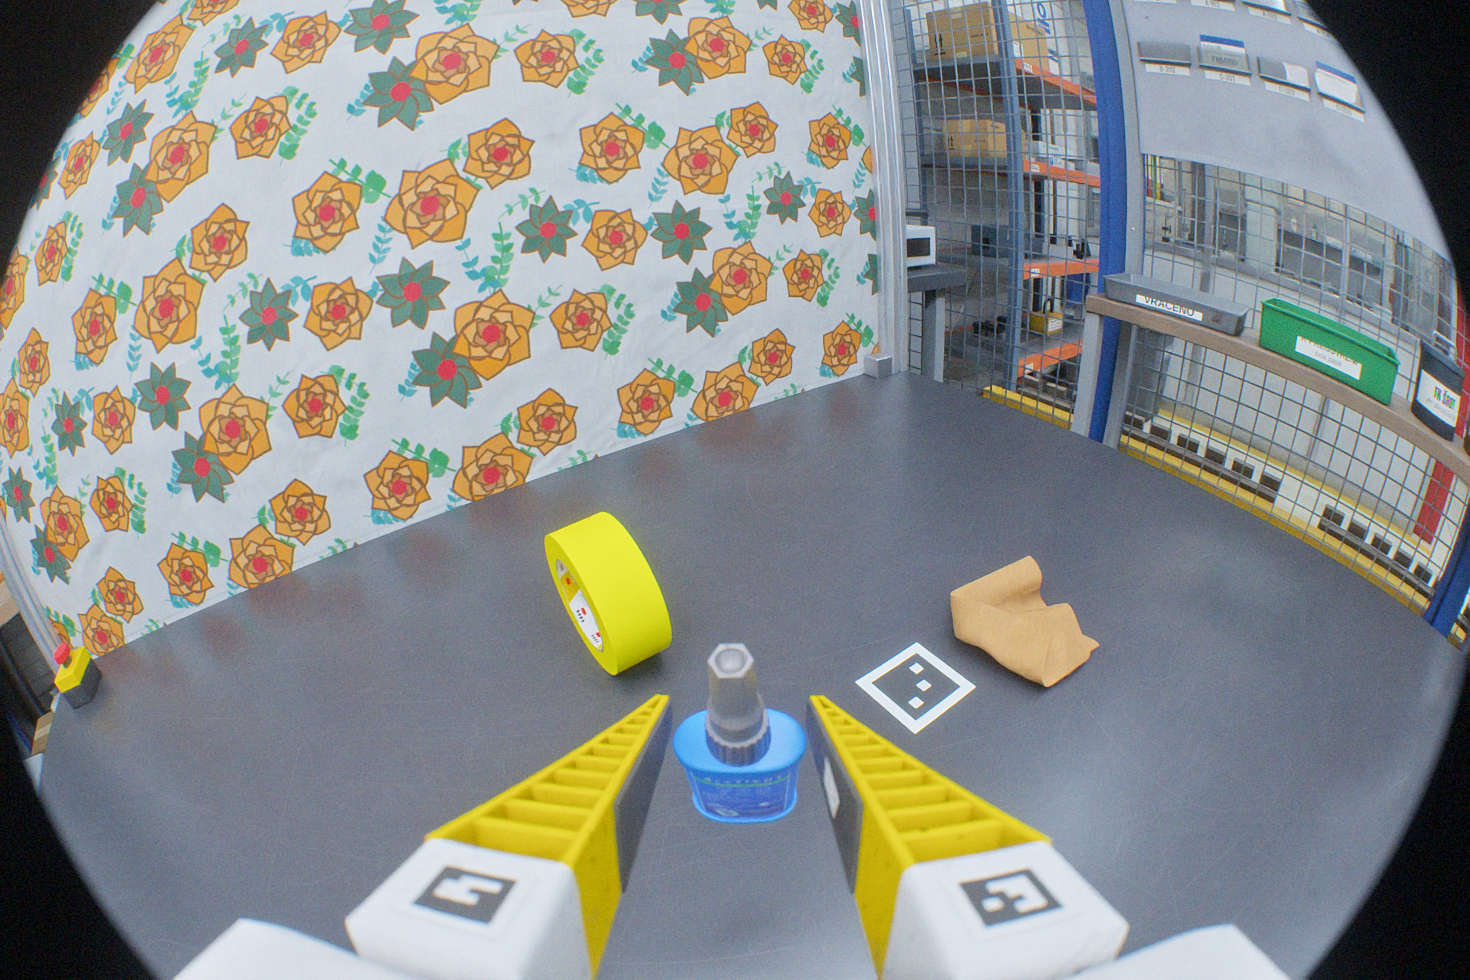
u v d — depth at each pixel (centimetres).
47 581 33.8
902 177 85.4
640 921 26.4
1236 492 93.4
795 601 51.4
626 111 62.7
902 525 60.1
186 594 52.0
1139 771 29.5
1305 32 25.9
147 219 33.3
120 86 19.3
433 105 49.8
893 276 93.0
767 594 52.6
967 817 7.6
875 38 70.9
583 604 47.7
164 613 50.0
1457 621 33.3
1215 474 100.7
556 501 71.6
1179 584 44.9
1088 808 28.4
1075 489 62.5
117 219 29.9
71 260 26.3
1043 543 54.3
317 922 22.7
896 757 10.4
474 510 71.6
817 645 46.3
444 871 5.2
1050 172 155.4
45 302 24.8
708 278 79.7
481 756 37.7
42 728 54.2
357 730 39.2
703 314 81.7
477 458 72.0
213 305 44.1
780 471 73.1
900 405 89.0
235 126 36.1
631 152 65.8
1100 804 28.4
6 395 22.3
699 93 66.3
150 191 32.0
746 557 57.9
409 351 61.5
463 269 61.3
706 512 66.1
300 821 30.0
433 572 59.7
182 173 34.2
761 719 14.1
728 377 88.4
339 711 40.9
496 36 49.2
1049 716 36.0
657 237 73.1
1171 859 22.7
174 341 42.1
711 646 47.3
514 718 41.2
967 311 232.9
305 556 62.1
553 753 38.1
